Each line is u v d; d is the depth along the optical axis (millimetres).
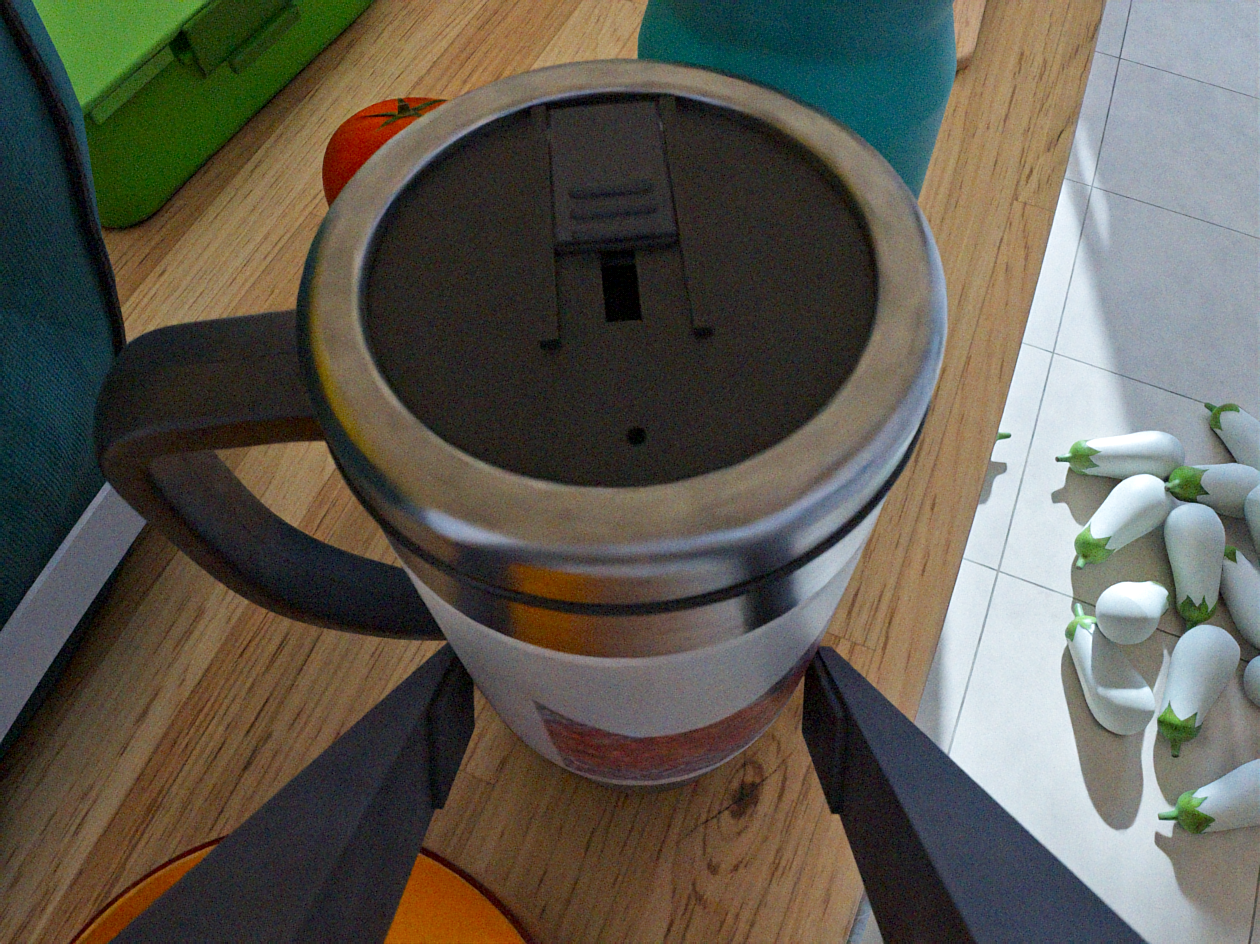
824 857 242
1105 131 1687
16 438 182
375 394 103
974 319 327
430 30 417
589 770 187
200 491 148
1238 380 1406
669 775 188
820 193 120
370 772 130
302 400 120
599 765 179
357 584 191
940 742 1152
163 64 329
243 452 308
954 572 281
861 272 113
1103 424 1373
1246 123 1696
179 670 271
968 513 290
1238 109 1716
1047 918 97
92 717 265
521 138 126
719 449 101
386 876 129
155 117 341
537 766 256
